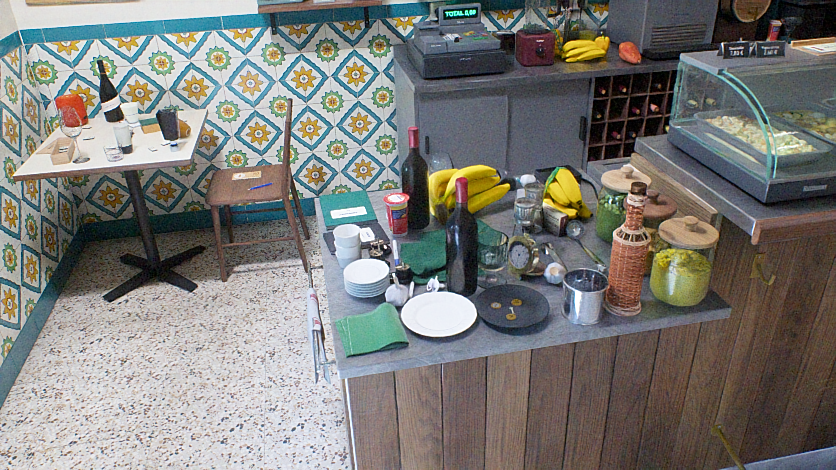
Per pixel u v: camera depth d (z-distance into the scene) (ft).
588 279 4.809
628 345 5.407
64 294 10.422
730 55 5.227
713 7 10.618
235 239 11.855
